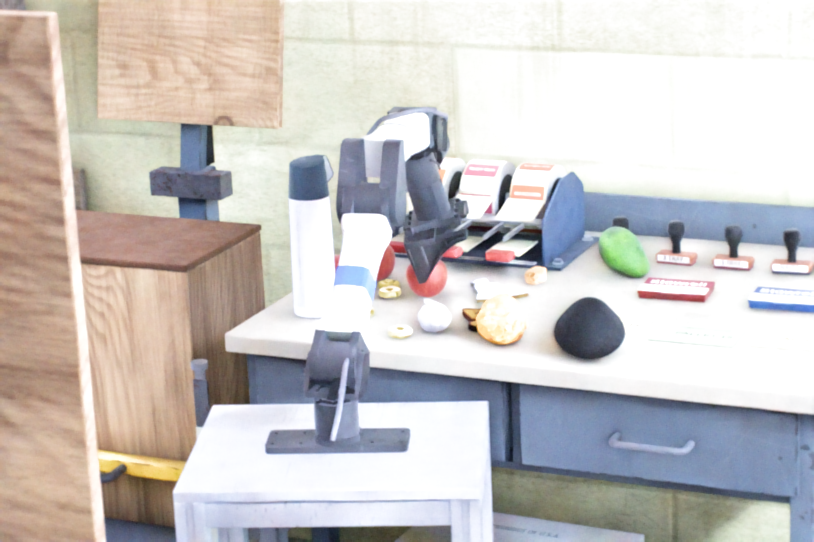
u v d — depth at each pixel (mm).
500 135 3748
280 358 3220
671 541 3835
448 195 3622
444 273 3344
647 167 3649
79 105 4106
